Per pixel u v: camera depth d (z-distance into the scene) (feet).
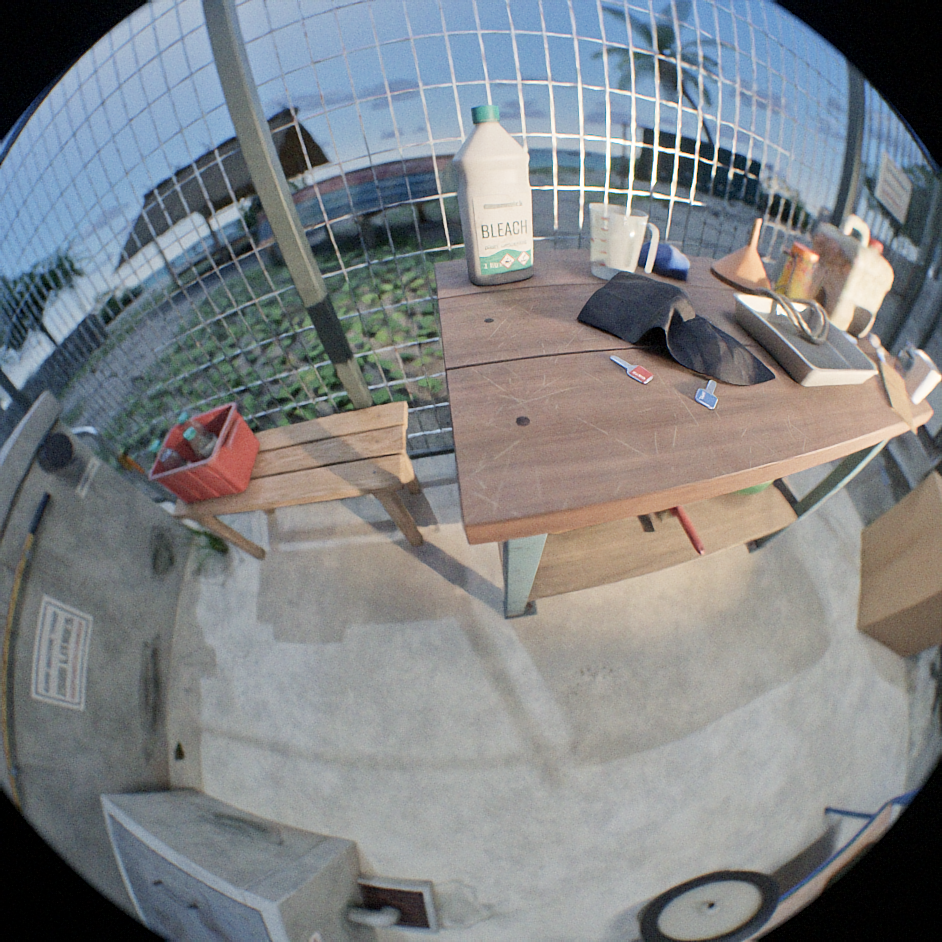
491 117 0.815
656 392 0.904
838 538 2.469
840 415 0.734
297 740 2.278
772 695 1.787
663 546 2.311
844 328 1.070
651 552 2.303
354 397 2.801
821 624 1.985
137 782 1.191
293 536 3.754
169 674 2.630
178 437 2.536
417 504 3.821
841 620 1.879
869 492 2.611
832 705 1.335
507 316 1.254
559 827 1.580
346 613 3.116
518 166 0.993
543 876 1.223
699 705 2.020
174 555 3.458
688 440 0.783
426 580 3.256
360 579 3.337
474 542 0.814
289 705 2.514
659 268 1.425
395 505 2.703
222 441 2.211
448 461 4.139
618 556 2.337
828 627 1.920
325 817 1.740
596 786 1.789
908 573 1.121
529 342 1.122
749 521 2.254
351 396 2.786
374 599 3.186
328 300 2.095
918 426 2.222
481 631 2.877
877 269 0.608
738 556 2.799
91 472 2.228
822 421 0.736
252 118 0.852
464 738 2.269
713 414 0.825
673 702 2.118
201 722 2.288
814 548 2.535
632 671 2.402
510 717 2.346
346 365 2.504
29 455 1.296
